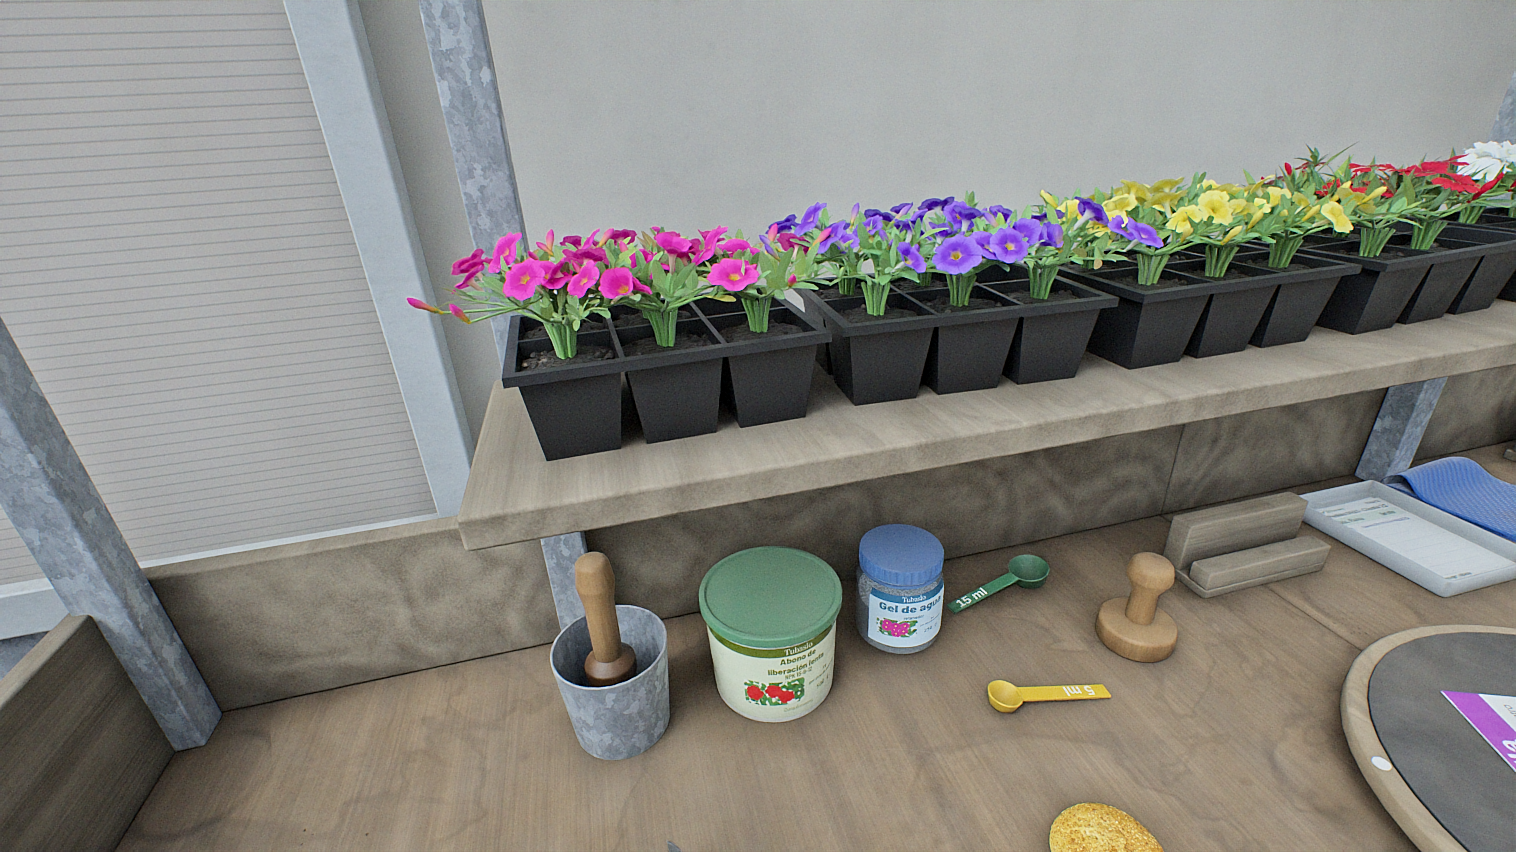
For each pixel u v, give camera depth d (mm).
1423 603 686
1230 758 539
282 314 611
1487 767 474
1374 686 541
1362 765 494
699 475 372
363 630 631
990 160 765
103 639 532
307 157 567
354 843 509
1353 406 854
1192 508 859
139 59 514
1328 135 867
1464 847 427
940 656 652
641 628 609
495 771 560
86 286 565
